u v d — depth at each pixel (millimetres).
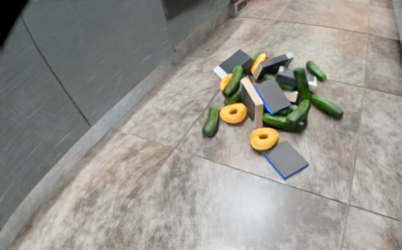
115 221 652
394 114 849
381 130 801
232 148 797
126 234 625
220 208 658
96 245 608
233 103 921
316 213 627
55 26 551
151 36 901
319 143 783
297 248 573
